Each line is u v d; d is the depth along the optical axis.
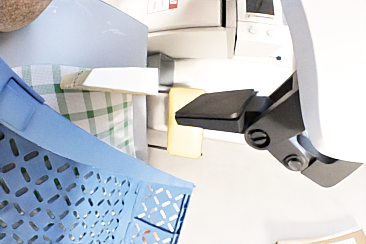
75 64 0.112
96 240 0.145
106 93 0.165
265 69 0.913
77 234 0.107
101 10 0.117
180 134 0.660
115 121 0.191
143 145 0.279
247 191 0.578
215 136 1.209
